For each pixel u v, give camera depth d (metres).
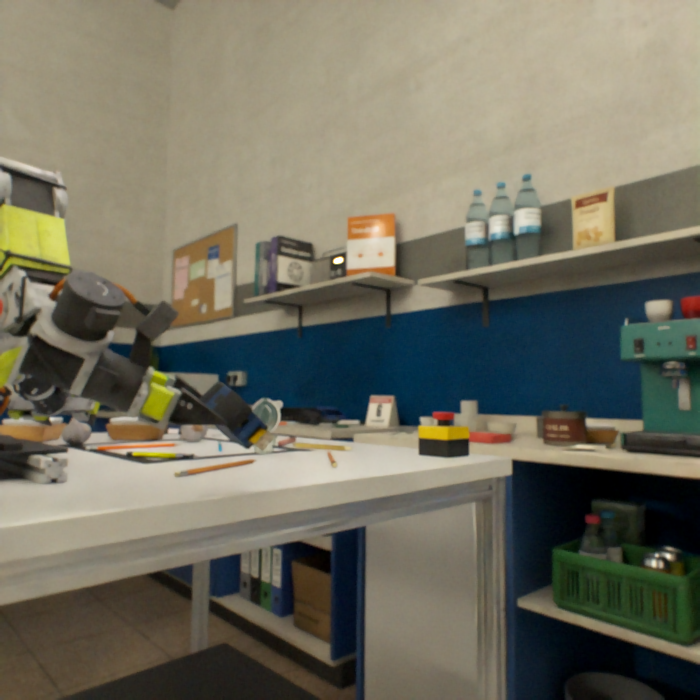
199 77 4.081
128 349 4.135
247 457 0.983
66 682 2.007
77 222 3.942
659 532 1.650
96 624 2.513
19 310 0.558
